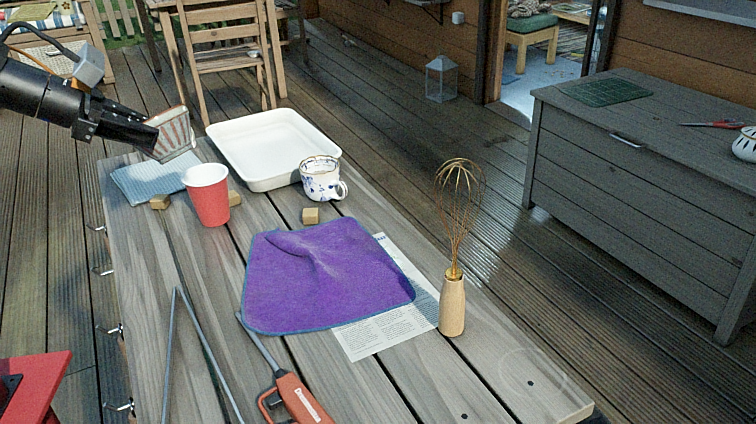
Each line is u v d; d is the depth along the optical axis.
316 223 0.960
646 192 1.877
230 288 0.827
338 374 0.680
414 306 0.776
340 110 3.575
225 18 2.837
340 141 3.180
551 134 2.218
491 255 2.218
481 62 3.404
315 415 0.607
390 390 0.656
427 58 4.013
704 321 1.866
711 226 1.694
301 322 0.756
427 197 2.617
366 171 2.863
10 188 2.864
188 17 2.768
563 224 2.381
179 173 1.133
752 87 2.024
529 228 2.368
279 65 3.673
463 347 0.708
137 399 0.661
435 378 0.668
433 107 3.550
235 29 2.892
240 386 0.671
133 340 0.744
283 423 0.624
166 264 0.884
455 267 0.674
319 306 0.780
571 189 2.204
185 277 0.854
